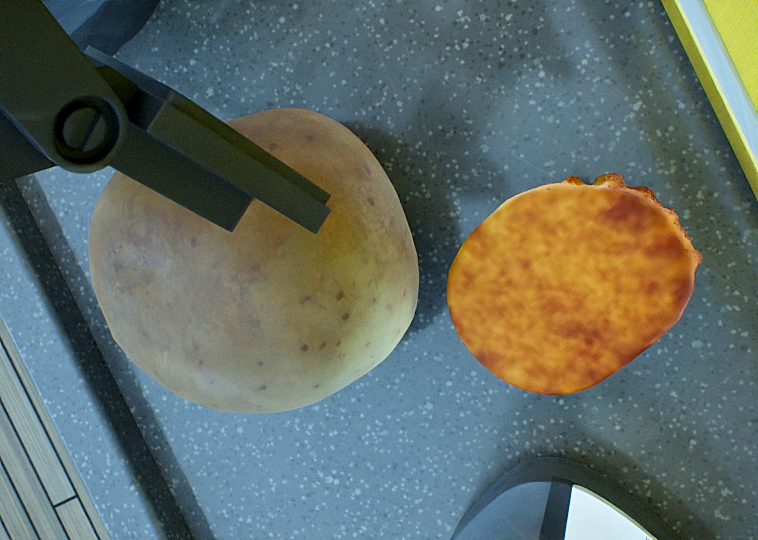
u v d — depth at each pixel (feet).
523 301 0.794
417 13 0.886
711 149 0.828
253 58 0.934
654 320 0.751
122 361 1.009
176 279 0.734
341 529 0.960
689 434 0.857
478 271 0.803
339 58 0.911
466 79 0.880
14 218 0.989
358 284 0.723
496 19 0.867
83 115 0.384
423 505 0.934
